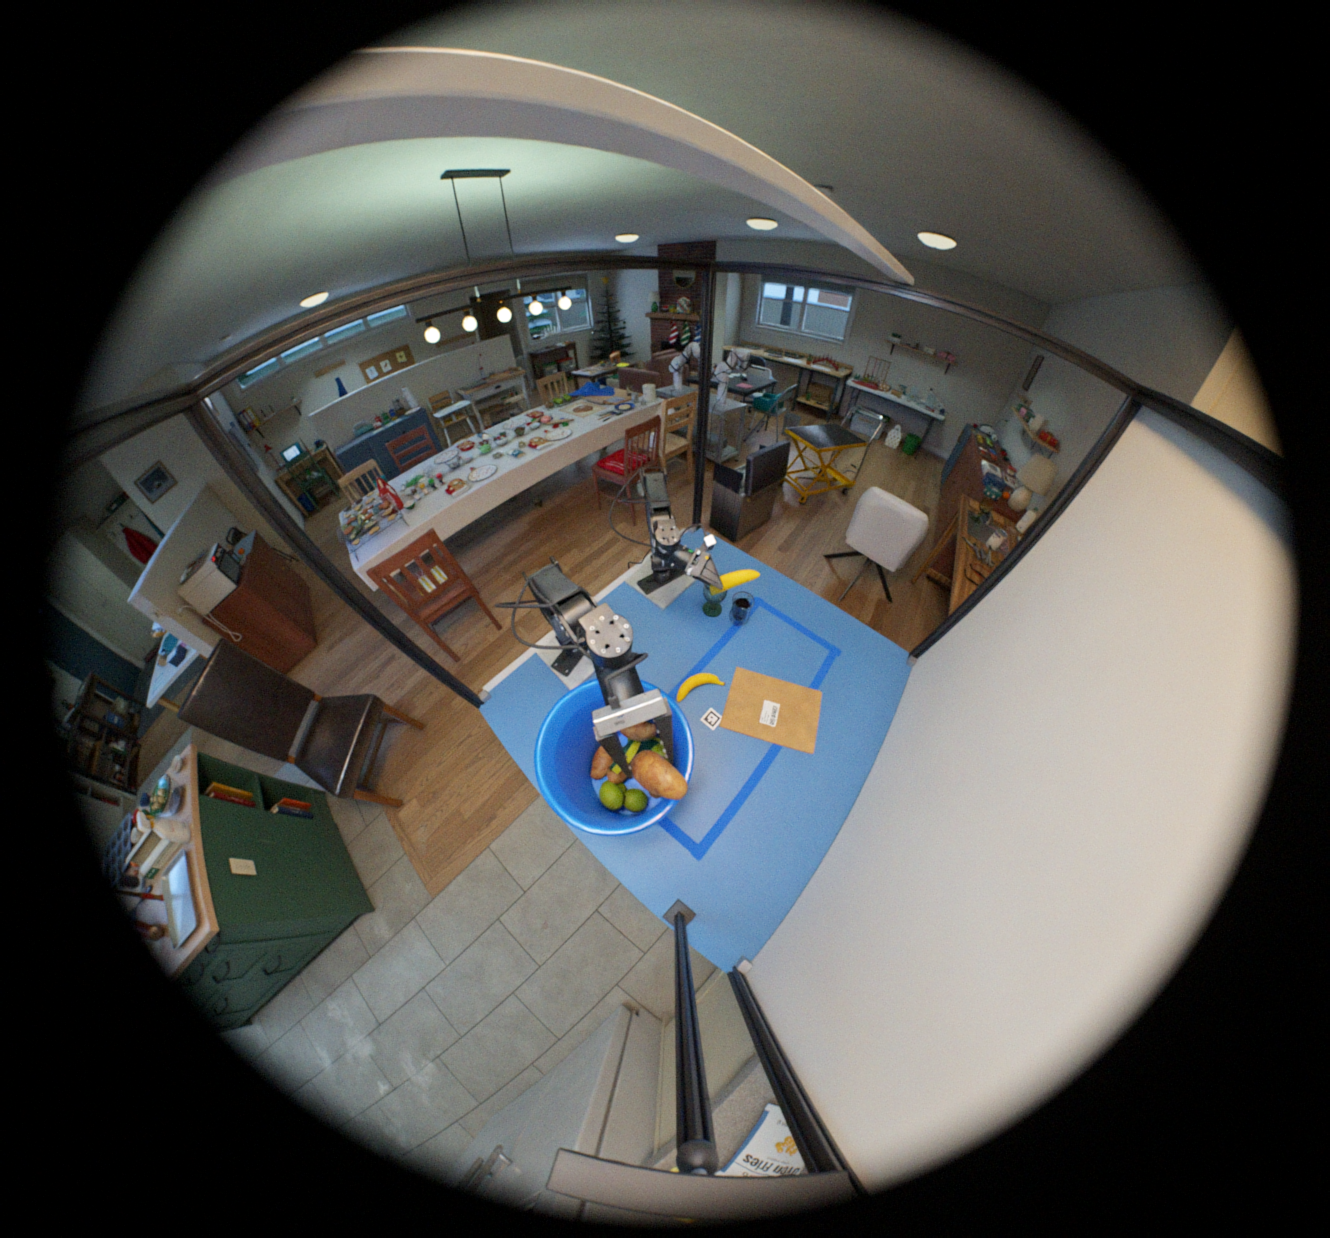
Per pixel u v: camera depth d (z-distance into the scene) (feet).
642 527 8.990
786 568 7.966
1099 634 0.846
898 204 3.792
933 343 10.115
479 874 3.837
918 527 4.993
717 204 6.264
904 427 13.543
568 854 4.176
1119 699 0.617
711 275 2.209
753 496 7.643
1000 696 1.426
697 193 5.381
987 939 0.555
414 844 3.974
